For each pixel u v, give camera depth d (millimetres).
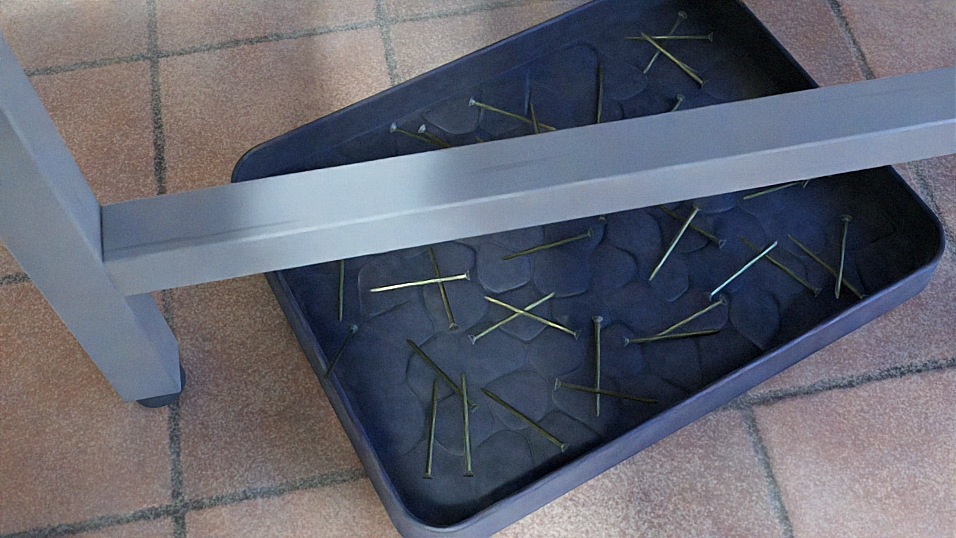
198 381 833
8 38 1009
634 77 985
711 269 882
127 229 646
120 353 734
